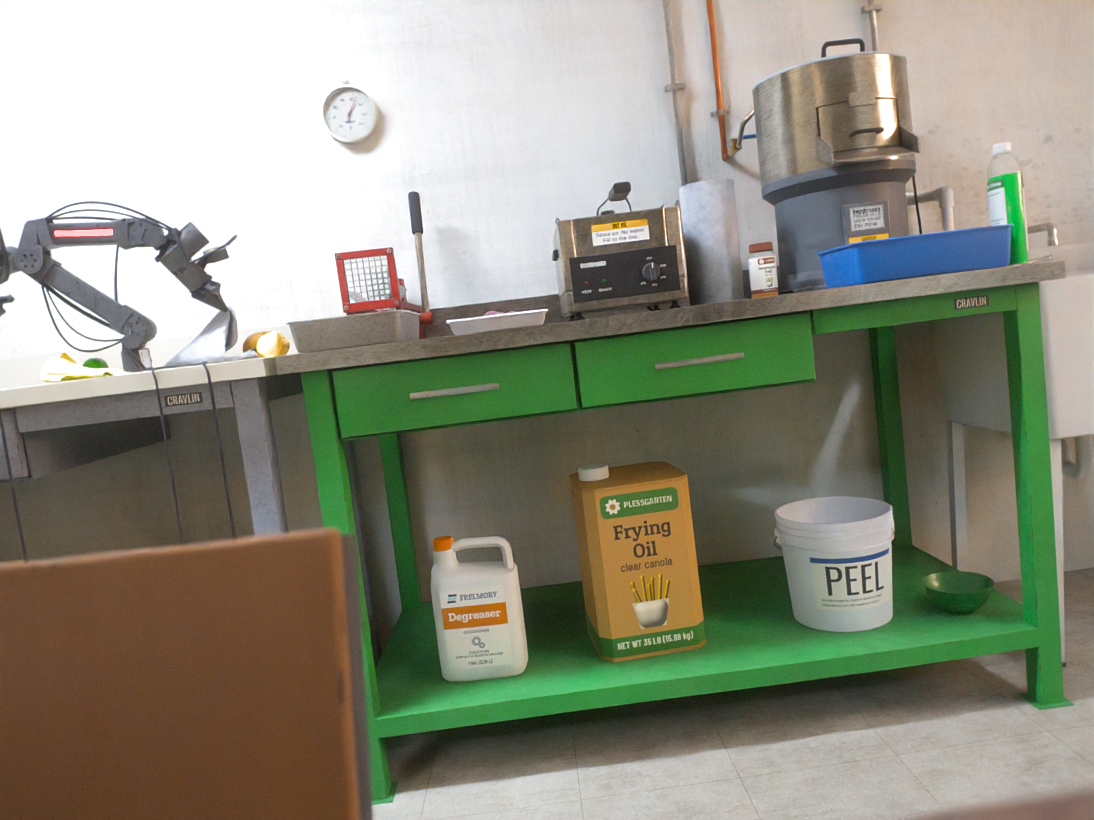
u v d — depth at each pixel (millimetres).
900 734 1625
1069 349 1725
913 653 1634
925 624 1735
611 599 1724
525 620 2050
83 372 1626
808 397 2316
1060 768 1439
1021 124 2273
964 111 2265
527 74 2218
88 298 1853
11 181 2197
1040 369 1596
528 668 1757
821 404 2319
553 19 2209
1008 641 1639
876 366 2261
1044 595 1634
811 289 1843
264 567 431
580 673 1699
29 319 2228
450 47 2206
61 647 432
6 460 1483
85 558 440
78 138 2194
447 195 2237
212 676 425
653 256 1712
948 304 1579
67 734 425
